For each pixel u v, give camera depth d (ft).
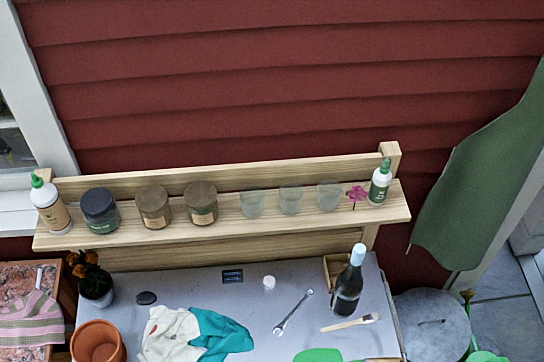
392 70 3.566
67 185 3.753
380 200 3.819
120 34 3.089
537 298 7.180
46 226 3.775
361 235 4.743
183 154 4.033
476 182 4.164
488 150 3.926
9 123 3.926
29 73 3.164
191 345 4.334
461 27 3.318
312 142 4.079
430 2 3.132
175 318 4.393
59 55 3.173
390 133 4.092
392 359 4.146
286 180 3.970
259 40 3.260
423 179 4.634
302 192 3.983
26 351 4.260
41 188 3.376
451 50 3.448
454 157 4.060
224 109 3.711
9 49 3.000
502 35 3.389
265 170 3.849
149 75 3.364
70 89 3.405
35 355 4.239
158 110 3.618
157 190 3.657
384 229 5.231
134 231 3.751
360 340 4.365
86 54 3.193
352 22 3.194
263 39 3.258
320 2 3.073
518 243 7.542
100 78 3.337
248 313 4.548
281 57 3.370
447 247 4.811
